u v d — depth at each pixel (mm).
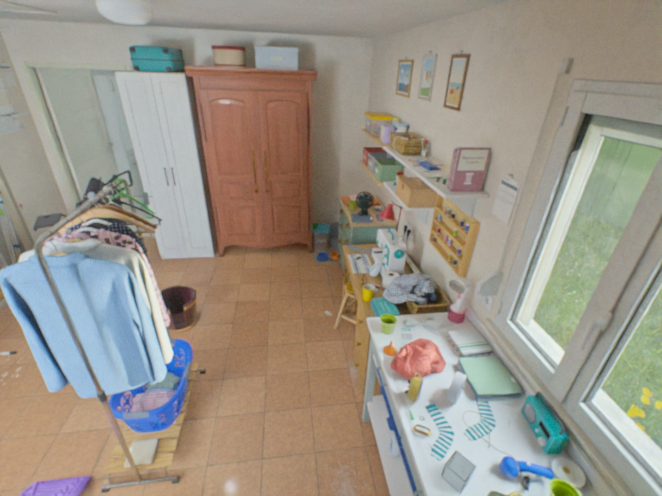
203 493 1943
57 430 2238
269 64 3476
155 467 1940
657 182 963
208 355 2854
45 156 3947
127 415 1922
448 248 2155
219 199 3916
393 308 2190
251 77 3384
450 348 1793
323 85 4035
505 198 1653
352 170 4586
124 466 1898
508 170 1630
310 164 3897
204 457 2119
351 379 2687
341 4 1831
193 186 3805
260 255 4365
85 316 1466
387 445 2002
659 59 962
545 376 1421
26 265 1321
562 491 1154
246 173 3827
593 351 1190
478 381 1550
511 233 1627
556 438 1259
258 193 3949
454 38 2084
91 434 2223
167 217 3932
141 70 3256
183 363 2769
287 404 2470
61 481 1937
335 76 4007
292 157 3808
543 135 1402
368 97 4171
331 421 2364
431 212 2515
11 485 1944
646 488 1028
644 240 992
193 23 3078
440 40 2266
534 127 1451
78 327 1487
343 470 2080
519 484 1212
